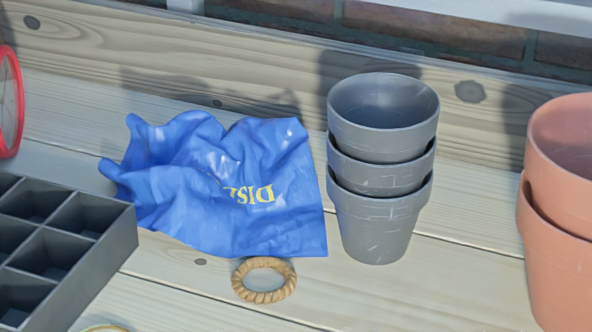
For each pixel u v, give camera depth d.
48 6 1.040
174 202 0.817
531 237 0.682
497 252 0.823
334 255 0.817
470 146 0.924
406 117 0.789
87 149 0.958
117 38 1.026
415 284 0.785
